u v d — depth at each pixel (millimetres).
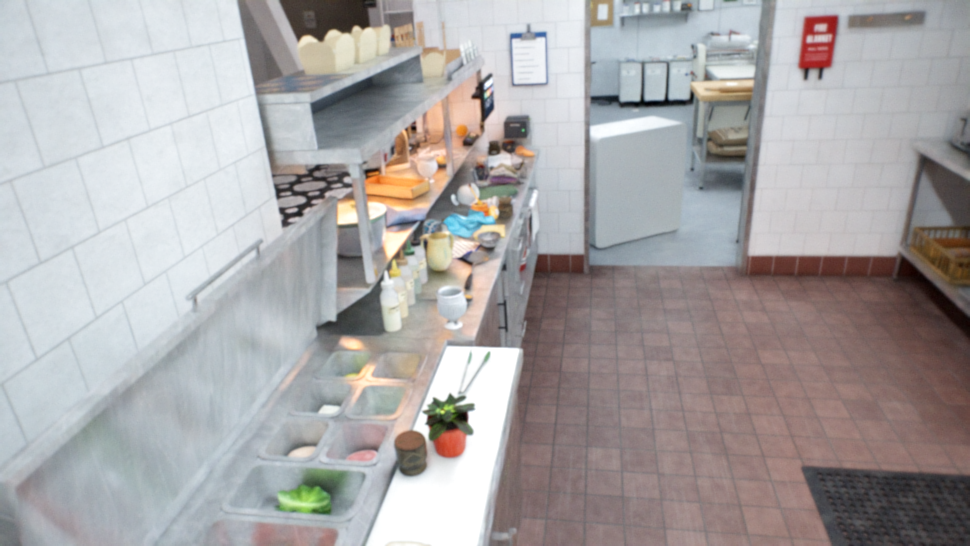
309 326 2016
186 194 1585
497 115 4304
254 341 1641
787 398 3188
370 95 2892
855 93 3891
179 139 1555
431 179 3203
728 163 6090
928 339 3589
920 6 3650
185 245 1583
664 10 9871
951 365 3351
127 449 1184
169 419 1308
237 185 1809
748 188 4258
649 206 5102
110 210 1337
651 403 3222
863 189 4112
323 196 6841
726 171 6739
